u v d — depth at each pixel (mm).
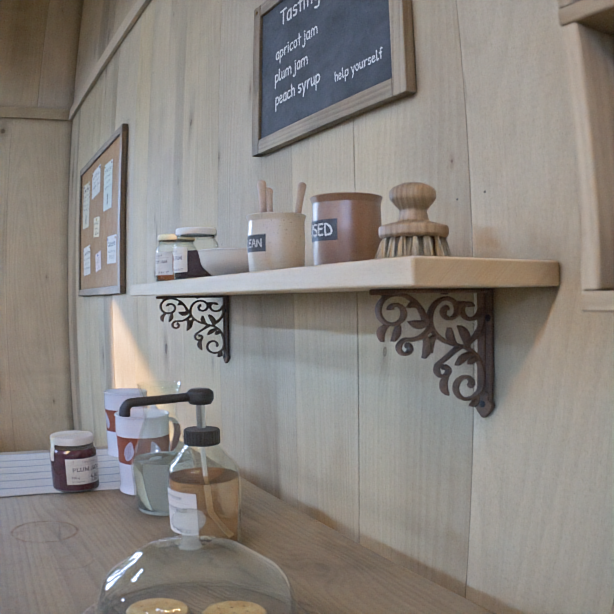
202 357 1450
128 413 737
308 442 1028
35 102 3179
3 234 3126
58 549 733
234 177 1273
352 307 909
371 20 827
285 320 1090
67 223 3279
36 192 3200
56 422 3250
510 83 635
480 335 678
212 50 1391
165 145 1694
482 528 683
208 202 1402
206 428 785
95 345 2602
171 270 1197
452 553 726
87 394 2833
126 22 2118
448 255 593
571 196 577
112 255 2205
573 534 572
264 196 825
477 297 684
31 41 3148
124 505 927
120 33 2195
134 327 1998
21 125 3151
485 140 673
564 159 581
